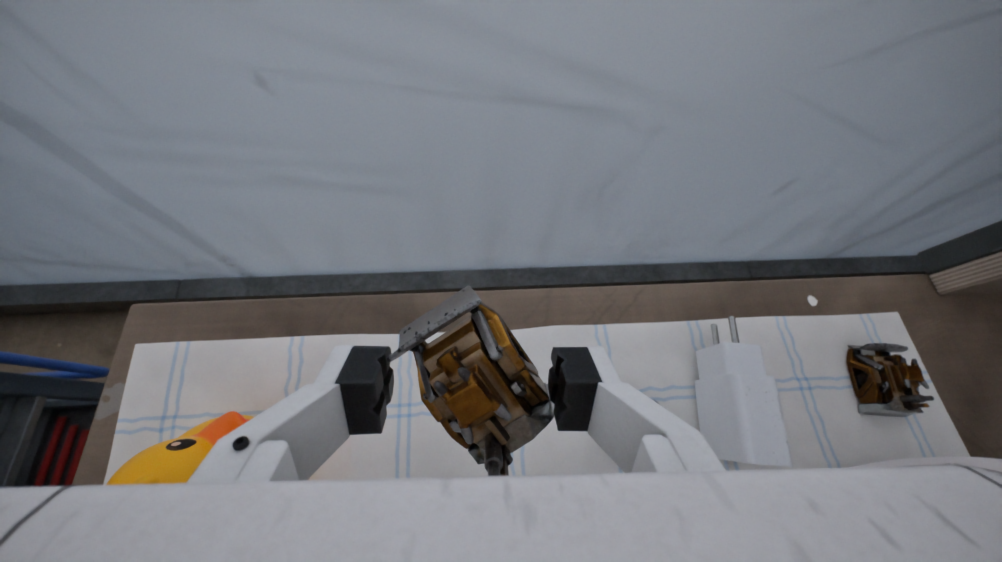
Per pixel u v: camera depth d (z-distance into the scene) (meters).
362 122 0.580
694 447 0.074
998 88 0.600
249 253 0.964
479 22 0.446
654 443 0.075
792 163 0.750
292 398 0.082
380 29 0.447
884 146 0.720
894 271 1.236
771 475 0.062
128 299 1.038
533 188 0.774
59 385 0.586
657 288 0.277
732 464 0.233
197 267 1.021
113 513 0.051
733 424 0.205
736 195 0.848
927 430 0.249
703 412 0.234
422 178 0.720
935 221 1.042
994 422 0.255
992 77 0.580
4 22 0.414
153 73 0.484
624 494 0.057
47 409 0.739
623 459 0.090
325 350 0.244
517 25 0.452
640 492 0.057
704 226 0.983
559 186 0.773
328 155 0.647
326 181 0.709
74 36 0.434
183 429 0.221
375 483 0.057
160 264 0.989
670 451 0.073
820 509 0.056
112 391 0.227
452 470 0.222
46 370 1.047
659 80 0.540
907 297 0.288
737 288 0.282
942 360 0.270
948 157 0.767
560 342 0.250
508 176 0.731
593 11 0.442
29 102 0.510
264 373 0.236
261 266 1.041
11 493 0.053
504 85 0.532
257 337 0.245
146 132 0.575
